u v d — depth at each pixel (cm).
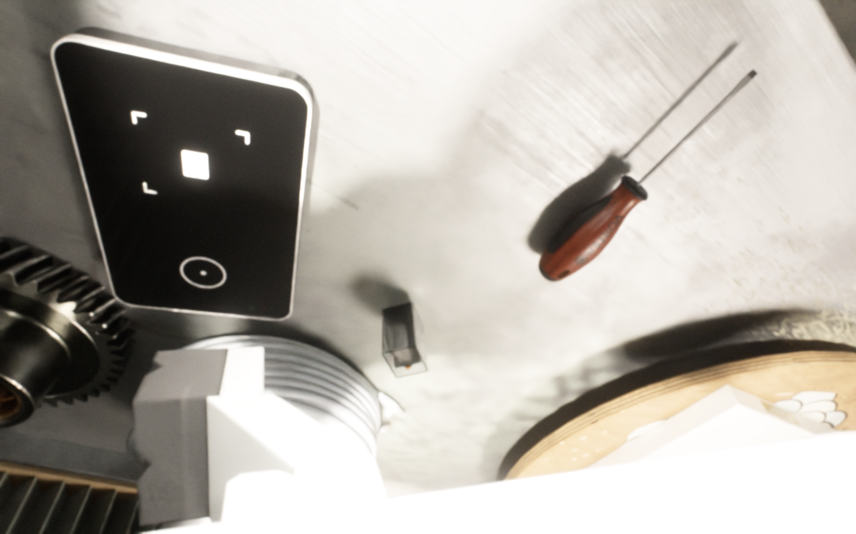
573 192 28.0
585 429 39.3
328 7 20.2
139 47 19.1
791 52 23.5
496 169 26.4
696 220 30.4
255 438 5.2
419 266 30.8
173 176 22.5
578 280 33.1
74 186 24.6
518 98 23.8
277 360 31.6
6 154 23.2
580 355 39.2
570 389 42.6
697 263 33.1
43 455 39.1
